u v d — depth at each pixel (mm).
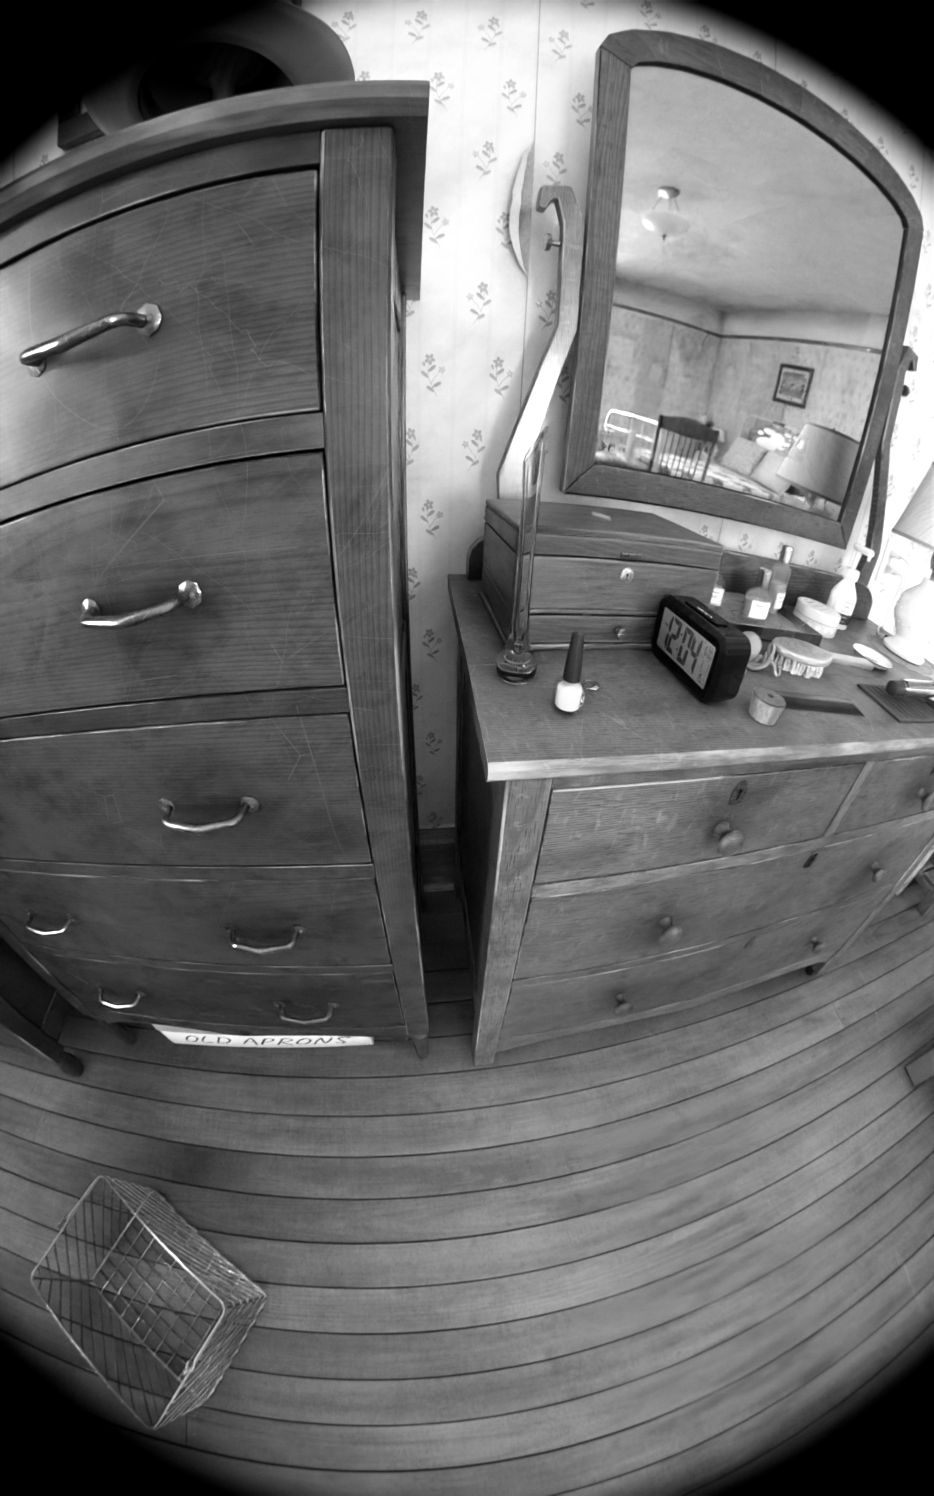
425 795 1086
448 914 1197
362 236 171
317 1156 716
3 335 141
